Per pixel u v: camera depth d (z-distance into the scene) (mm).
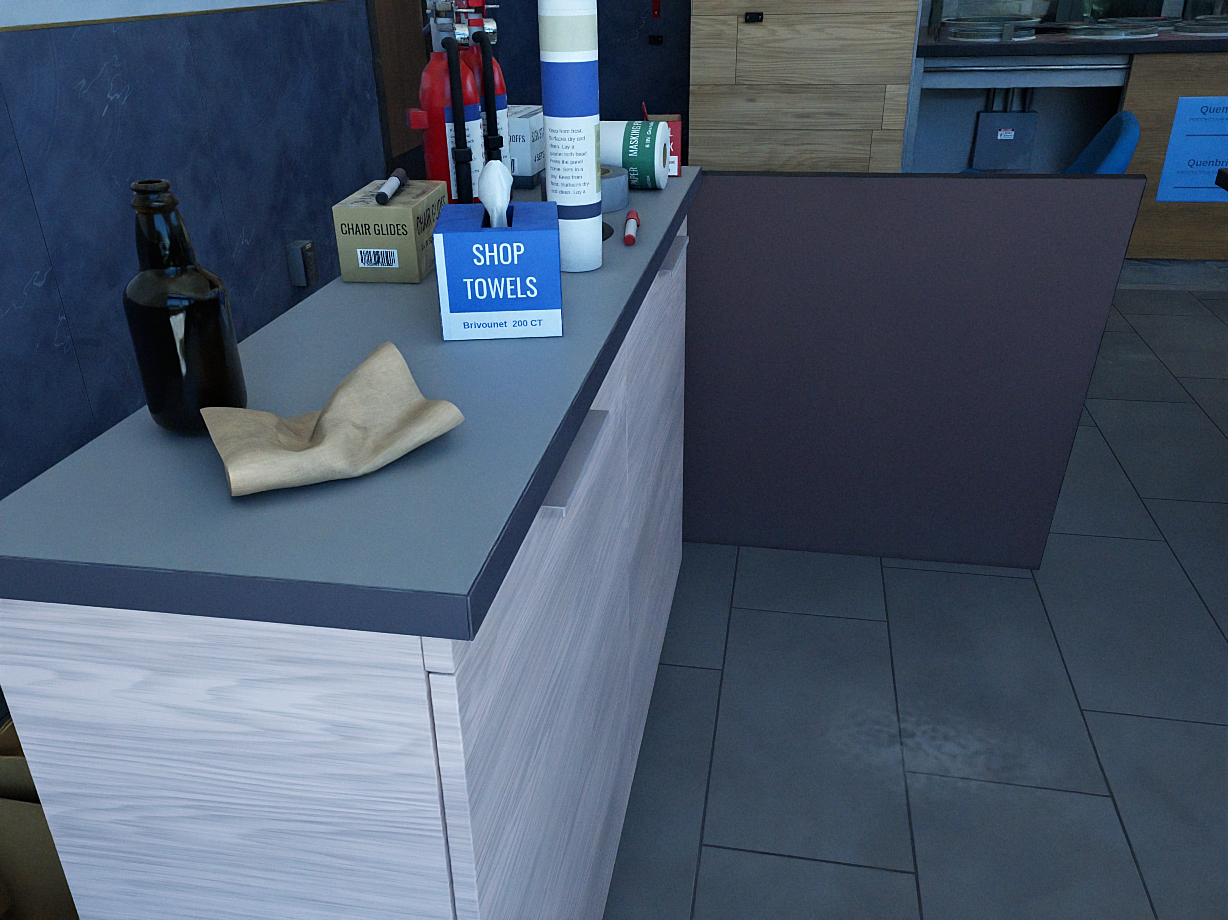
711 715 1749
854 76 3559
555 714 942
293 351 951
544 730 900
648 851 1488
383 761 677
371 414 742
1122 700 1773
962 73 3729
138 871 770
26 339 1891
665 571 1793
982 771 1624
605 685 1217
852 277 1823
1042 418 1928
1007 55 3611
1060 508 2378
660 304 1498
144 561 621
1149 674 1835
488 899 750
